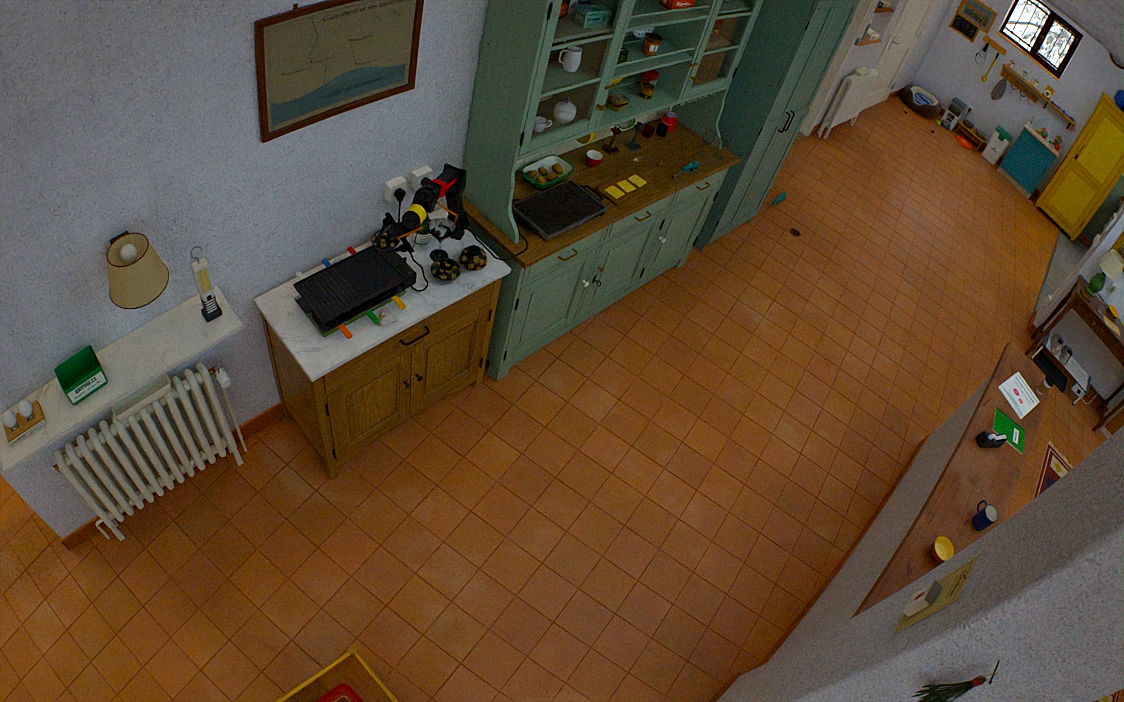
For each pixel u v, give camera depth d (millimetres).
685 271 4285
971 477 2461
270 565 2684
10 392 1729
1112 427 4271
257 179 2071
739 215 4405
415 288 2627
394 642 2614
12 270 1485
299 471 2979
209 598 2523
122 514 2496
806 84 3608
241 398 2818
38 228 1486
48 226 1513
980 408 2723
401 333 2577
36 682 2017
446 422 3299
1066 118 5862
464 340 3003
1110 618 845
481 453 3236
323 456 2854
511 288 2963
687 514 3251
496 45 2288
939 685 1255
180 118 1661
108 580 2422
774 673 2239
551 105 2836
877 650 1513
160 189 1781
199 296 2205
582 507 3170
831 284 4551
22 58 1103
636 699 2655
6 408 1747
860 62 5503
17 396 1766
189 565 2581
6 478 1906
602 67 2509
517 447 3295
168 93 1565
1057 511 1107
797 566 3180
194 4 1416
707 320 4063
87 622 2275
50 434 1753
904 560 2162
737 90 3577
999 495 2435
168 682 2247
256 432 3043
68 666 2124
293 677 2419
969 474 2468
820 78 3689
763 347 4027
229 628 2469
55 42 1156
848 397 3934
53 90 1249
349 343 2413
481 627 2733
